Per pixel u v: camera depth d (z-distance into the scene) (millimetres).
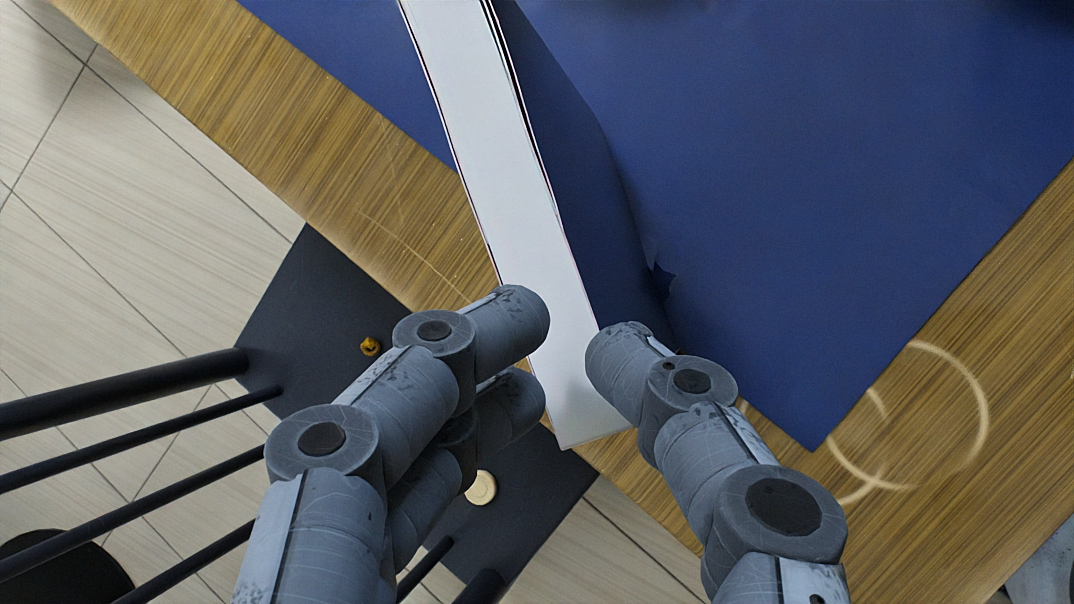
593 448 392
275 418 1300
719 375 145
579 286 178
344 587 91
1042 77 334
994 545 341
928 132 347
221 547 565
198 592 1345
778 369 365
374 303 743
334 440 110
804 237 362
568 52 394
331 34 434
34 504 1449
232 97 454
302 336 766
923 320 347
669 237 380
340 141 434
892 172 351
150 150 1371
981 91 341
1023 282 337
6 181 1466
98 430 1407
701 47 375
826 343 359
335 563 93
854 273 356
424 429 124
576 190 220
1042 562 754
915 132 348
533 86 203
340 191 434
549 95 228
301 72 441
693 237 376
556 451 691
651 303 324
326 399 758
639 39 384
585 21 392
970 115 342
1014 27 337
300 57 441
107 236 1399
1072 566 742
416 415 122
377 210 427
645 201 383
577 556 1150
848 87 356
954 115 344
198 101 461
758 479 120
